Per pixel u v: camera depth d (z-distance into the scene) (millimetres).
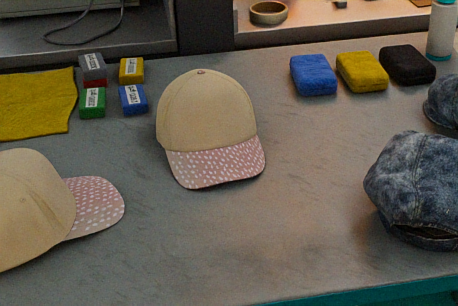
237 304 854
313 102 1282
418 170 924
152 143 1179
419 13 1579
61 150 1170
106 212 999
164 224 992
